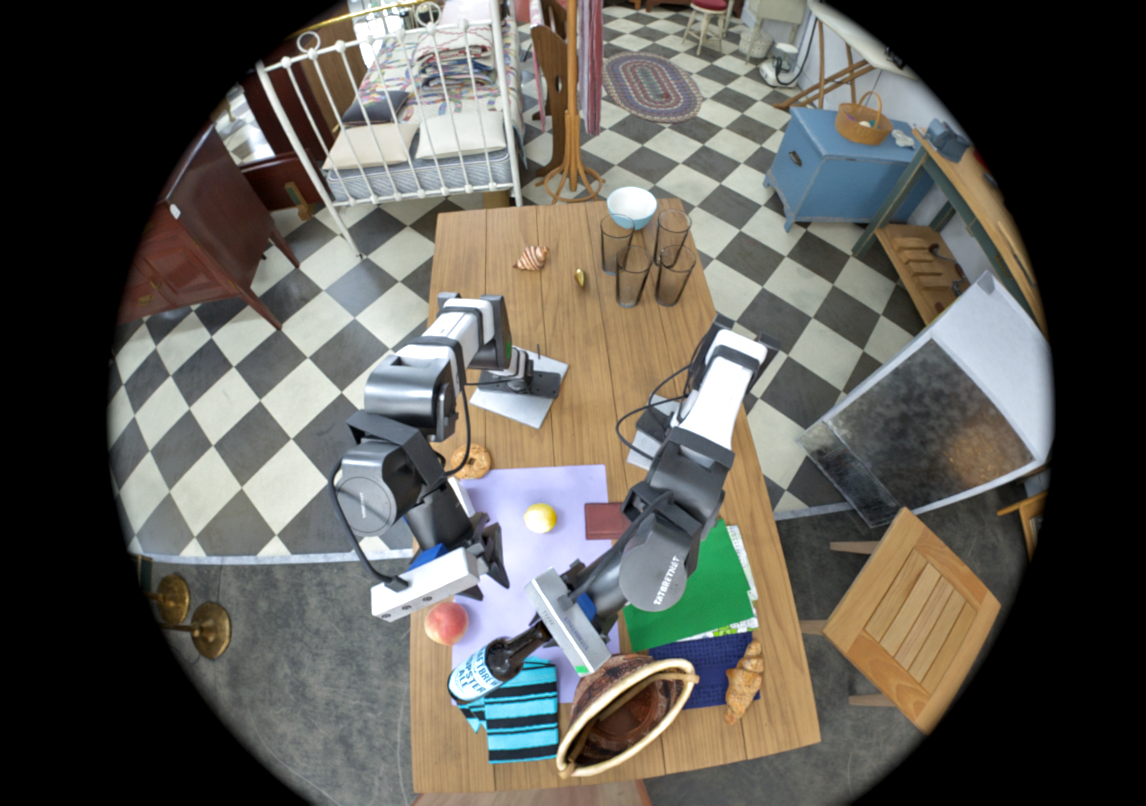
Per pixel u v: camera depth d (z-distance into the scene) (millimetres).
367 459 321
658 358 1065
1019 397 922
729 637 792
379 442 356
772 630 798
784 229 2338
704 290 1161
